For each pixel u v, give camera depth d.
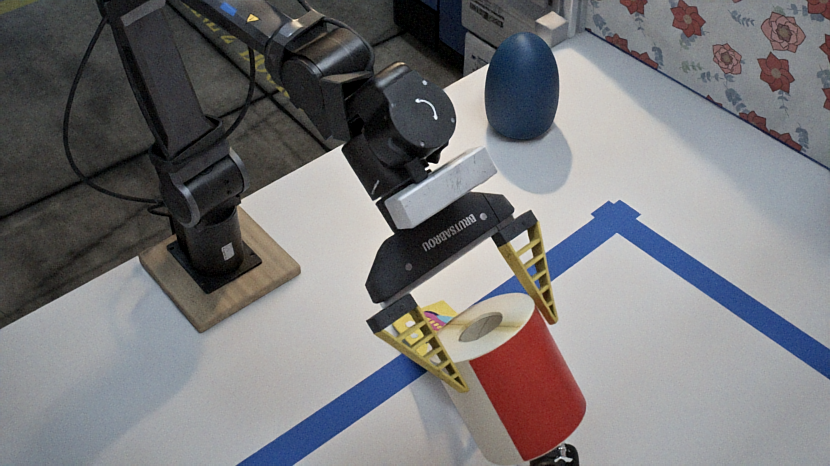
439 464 0.972
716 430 0.994
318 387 1.051
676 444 0.982
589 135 1.386
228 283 1.153
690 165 1.330
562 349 1.087
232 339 1.104
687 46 1.437
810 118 1.307
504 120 1.350
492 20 2.375
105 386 1.050
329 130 0.836
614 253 1.203
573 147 1.366
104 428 1.006
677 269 1.178
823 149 1.308
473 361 0.781
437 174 0.771
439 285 1.168
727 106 1.417
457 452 0.983
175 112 1.066
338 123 0.821
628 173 1.320
